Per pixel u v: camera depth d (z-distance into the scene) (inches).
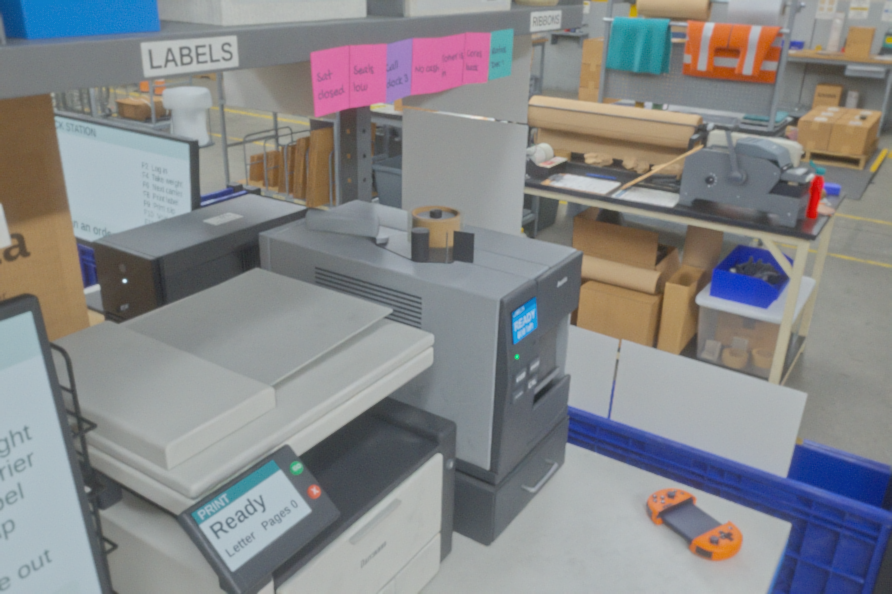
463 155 59.44
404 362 43.26
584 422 66.43
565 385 55.47
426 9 37.55
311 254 51.78
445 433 44.99
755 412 57.95
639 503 55.67
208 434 33.98
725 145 134.87
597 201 143.40
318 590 37.16
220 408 34.88
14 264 44.87
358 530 38.93
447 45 38.54
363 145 63.12
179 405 35.03
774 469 58.55
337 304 45.80
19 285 45.42
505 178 58.04
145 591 37.78
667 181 147.81
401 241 52.89
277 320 43.92
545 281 48.03
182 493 32.18
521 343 46.61
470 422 48.70
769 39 181.82
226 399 35.60
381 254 50.75
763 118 196.39
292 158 234.30
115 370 37.81
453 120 58.94
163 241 56.73
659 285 149.41
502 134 57.01
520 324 45.95
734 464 59.60
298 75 65.89
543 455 54.86
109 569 39.24
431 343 45.22
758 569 49.85
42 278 46.52
